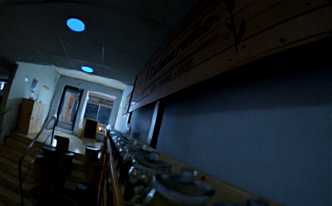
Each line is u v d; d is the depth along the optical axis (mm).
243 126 347
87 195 1797
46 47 1324
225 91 453
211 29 403
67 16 779
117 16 808
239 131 359
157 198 244
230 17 295
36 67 2814
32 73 2714
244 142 331
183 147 654
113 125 5599
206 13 441
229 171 356
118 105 5665
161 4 631
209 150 476
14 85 2055
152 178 337
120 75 2128
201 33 473
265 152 251
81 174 2469
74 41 1210
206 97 564
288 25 106
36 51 1419
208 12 425
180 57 646
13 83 1993
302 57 138
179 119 761
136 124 1776
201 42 468
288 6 81
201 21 481
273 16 137
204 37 448
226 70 317
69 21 849
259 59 206
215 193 258
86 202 1783
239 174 315
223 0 320
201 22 481
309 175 106
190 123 647
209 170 444
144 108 1579
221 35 346
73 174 2326
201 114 577
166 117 939
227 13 307
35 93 3227
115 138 1204
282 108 218
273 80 248
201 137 542
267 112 267
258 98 303
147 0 615
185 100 741
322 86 91
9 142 2026
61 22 852
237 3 250
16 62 1845
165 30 897
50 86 4204
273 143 232
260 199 148
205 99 569
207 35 428
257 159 271
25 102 2590
